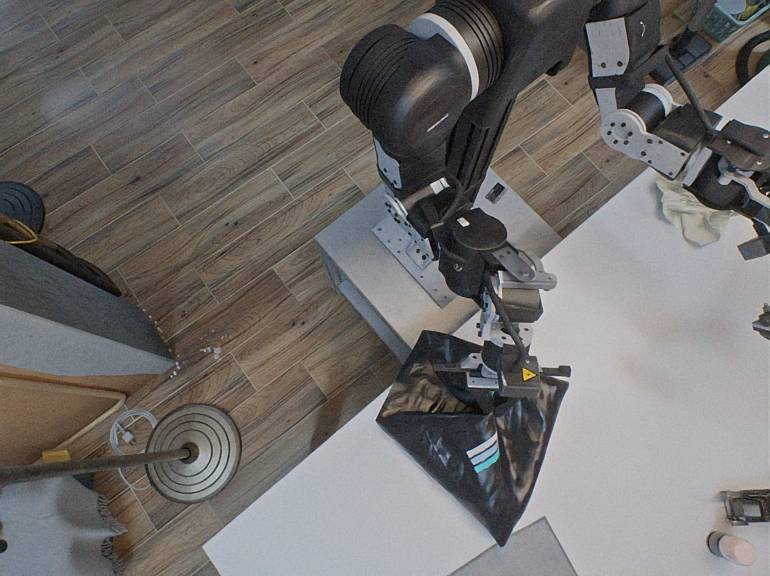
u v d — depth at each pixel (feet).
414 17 6.494
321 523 2.447
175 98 6.141
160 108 6.101
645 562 2.409
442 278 3.886
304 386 5.211
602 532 2.444
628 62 2.035
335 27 6.443
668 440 2.562
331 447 2.543
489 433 2.303
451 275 2.153
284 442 5.059
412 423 2.466
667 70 6.118
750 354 2.685
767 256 2.837
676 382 2.642
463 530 2.442
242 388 5.201
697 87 6.232
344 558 2.405
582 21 1.786
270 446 5.047
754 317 2.740
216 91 6.172
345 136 6.013
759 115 3.087
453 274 2.133
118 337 4.210
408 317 3.834
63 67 6.252
